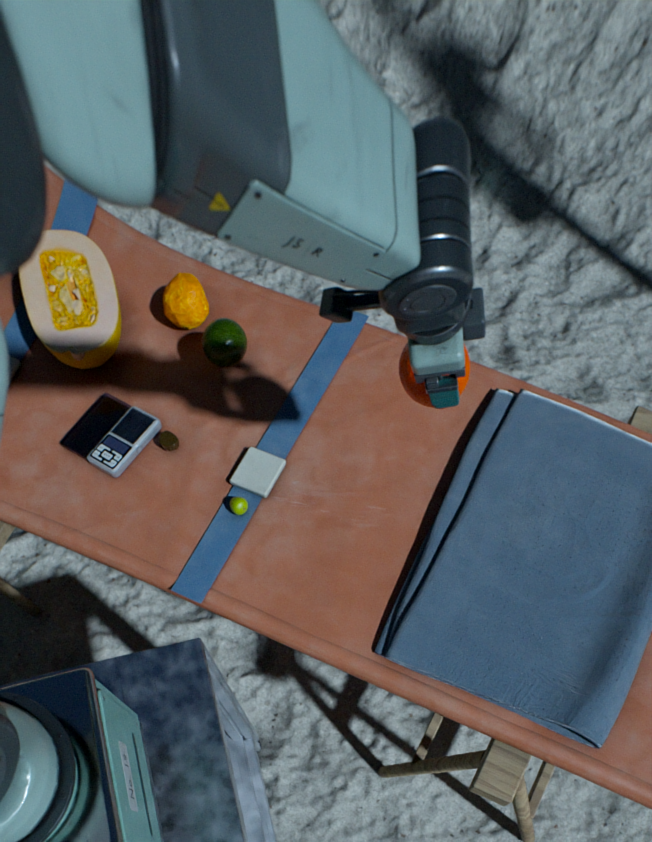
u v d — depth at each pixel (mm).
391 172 398
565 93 1766
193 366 1031
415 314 486
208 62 318
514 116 1765
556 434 974
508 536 943
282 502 981
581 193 1728
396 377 1019
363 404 1011
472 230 1721
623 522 946
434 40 1795
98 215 1078
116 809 623
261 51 337
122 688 888
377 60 1793
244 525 970
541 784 1221
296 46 350
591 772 892
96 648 1499
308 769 1440
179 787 862
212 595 944
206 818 854
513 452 968
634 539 938
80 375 1034
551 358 1641
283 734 1456
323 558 960
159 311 1053
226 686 1068
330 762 1443
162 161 328
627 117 1750
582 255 1700
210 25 319
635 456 965
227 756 881
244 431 1008
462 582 929
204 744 872
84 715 633
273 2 341
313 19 357
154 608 1516
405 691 919
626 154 1737
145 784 748
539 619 919
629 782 886
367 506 978
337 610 942
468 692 915
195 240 1725
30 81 291
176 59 308
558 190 1732
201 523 973
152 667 894
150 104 313
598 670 889
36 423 1014
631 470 961
